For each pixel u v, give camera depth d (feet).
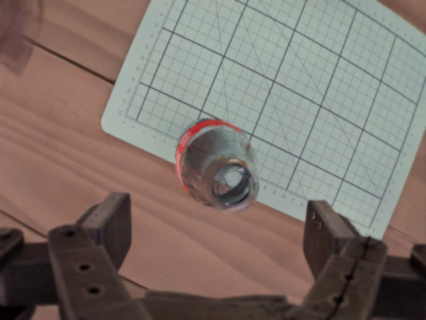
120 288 0.207
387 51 1.091
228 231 1.108
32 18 0.982
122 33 1.017
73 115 1.027
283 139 1.086
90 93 1.025
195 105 1.050
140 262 1.092
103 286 0.207
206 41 1.034
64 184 1.044
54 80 1.010
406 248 1.183
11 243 0.280
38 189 1.037
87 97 1.025
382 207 1.144
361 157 1.117
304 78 1.073
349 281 0.221
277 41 1.054
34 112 1.013
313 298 0.205
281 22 1.049
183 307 0.226
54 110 1.019
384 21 1.079
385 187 1.137
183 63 1.034
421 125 1.129
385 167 1.130
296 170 1.100
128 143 1.052
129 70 1.021
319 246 0.389
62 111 1.022
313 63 1.071
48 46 0.998
